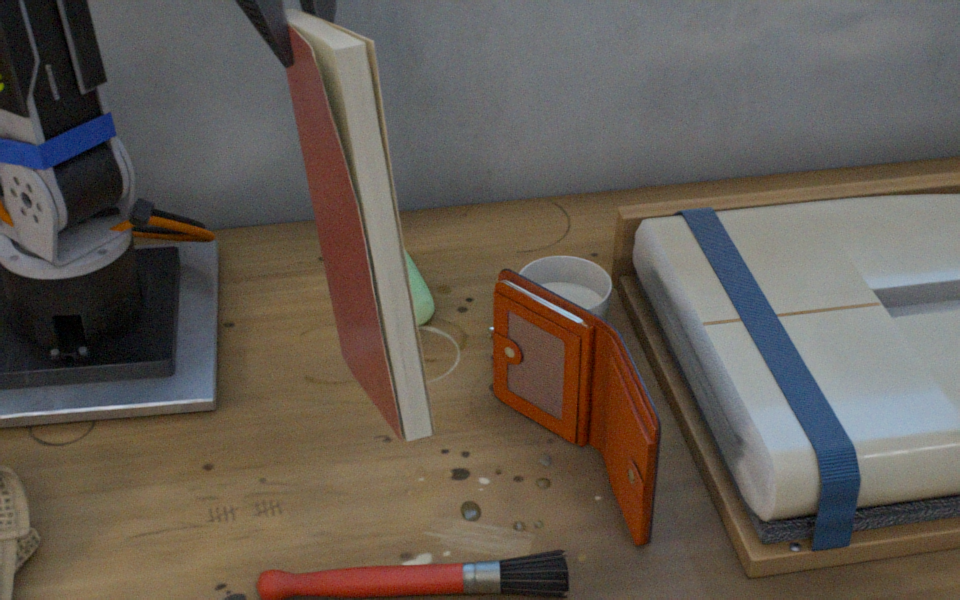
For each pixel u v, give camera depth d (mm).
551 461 955
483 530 904
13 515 869
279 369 1030
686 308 961
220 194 1158
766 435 855
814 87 1208
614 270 1109
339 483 937
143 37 1064
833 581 873
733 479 911
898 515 880
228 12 1065
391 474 944
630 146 1208
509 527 907
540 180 1211
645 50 1155
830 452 842
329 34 587
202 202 1159
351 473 945
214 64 1088
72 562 879
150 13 1054
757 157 1241
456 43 1118
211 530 902
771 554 866
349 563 881
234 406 998
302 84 628
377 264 595
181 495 927
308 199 1177
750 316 946
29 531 864
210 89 1100
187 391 990
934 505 884
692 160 1229
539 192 1218
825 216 1047
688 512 919
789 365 905
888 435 856
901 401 881
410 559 884
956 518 892
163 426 980
